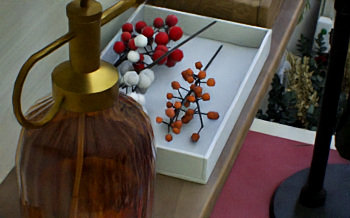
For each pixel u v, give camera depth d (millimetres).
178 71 675
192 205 548
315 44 1811
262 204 934
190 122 619
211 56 697
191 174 564
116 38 676
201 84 661
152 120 619
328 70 826
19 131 572
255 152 1012
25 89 566
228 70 680
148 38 669
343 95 1333
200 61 634
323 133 863
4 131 549
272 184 964
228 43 715
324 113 850
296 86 1414
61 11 597
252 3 709
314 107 1335
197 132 609
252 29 702
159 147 561
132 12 750
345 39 801
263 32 700
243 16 716
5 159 559
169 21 693
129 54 615
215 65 685
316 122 1342
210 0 718
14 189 552
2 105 538
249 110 641
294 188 941
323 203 914
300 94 1407
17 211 535
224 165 584
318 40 1640
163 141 598
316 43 1808
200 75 614
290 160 1002
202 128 613
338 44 804
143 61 685
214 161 577
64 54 619
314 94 1396
